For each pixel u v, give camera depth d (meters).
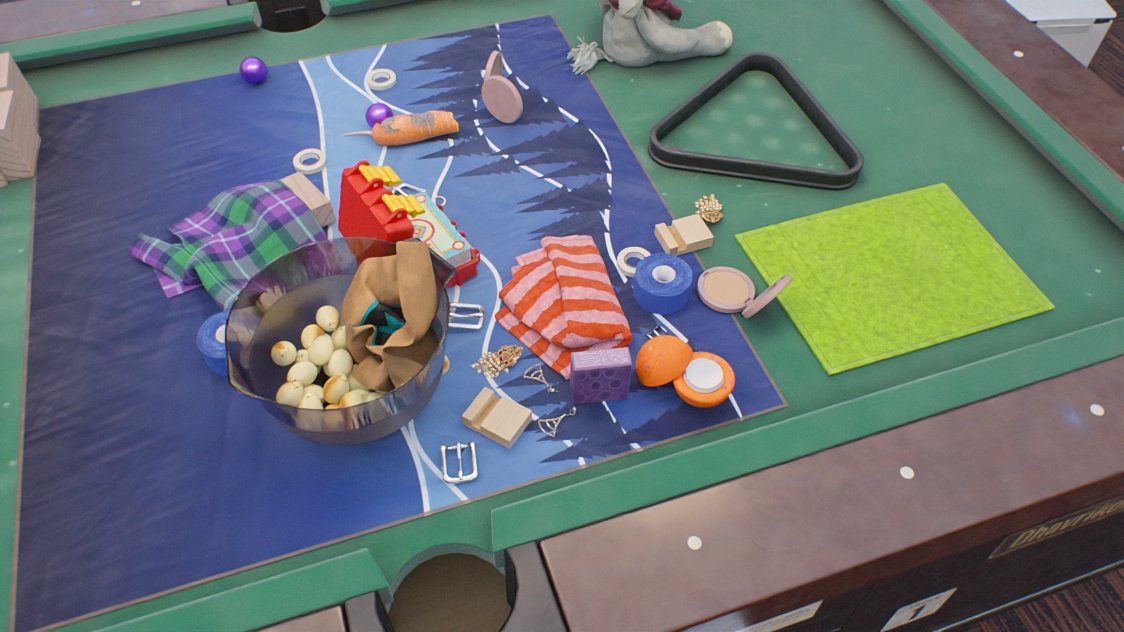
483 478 0.981
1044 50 1.439
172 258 1.164
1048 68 1.407
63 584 0.900
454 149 1.334
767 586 0.862
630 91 1.431
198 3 1.508
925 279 1.170
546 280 1.134
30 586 0.898
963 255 1.199
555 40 1.518
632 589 0.859
